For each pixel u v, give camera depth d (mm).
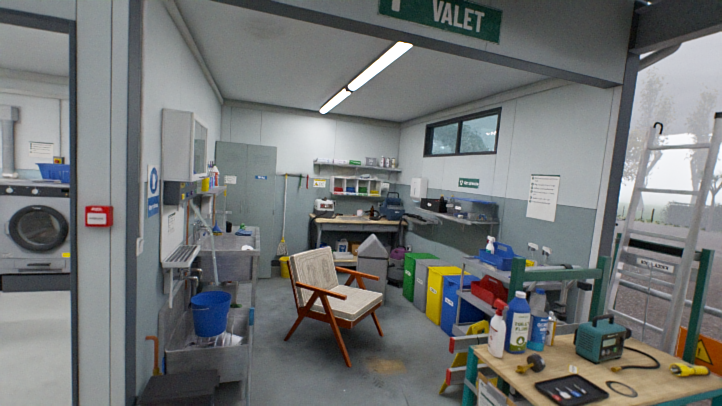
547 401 1134
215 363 2126
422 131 5000
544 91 2889
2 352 2537
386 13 1674
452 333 3328
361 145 5572
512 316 1429
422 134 4996
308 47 2571
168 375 1739
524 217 3041
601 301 1773
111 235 1407
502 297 2855
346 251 5465
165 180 1922
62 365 2443
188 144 1929
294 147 5224
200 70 3006
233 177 4410
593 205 2425
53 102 4199
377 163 5700
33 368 2382
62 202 3629
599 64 2173
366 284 3986
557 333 1733
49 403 2065
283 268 4790
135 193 1496
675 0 2037
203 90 3220
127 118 1372
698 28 1879
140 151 1535
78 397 1439
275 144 5127
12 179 3847
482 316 3379
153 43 1663
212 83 3594
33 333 2835
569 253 2592
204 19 2207
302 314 2923
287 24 2187
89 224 1338
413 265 4183
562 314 1763
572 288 2554
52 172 3858
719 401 1345
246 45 2630
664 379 1325
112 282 1428
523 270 1571
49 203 3593
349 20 1625
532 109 3007
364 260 3956
